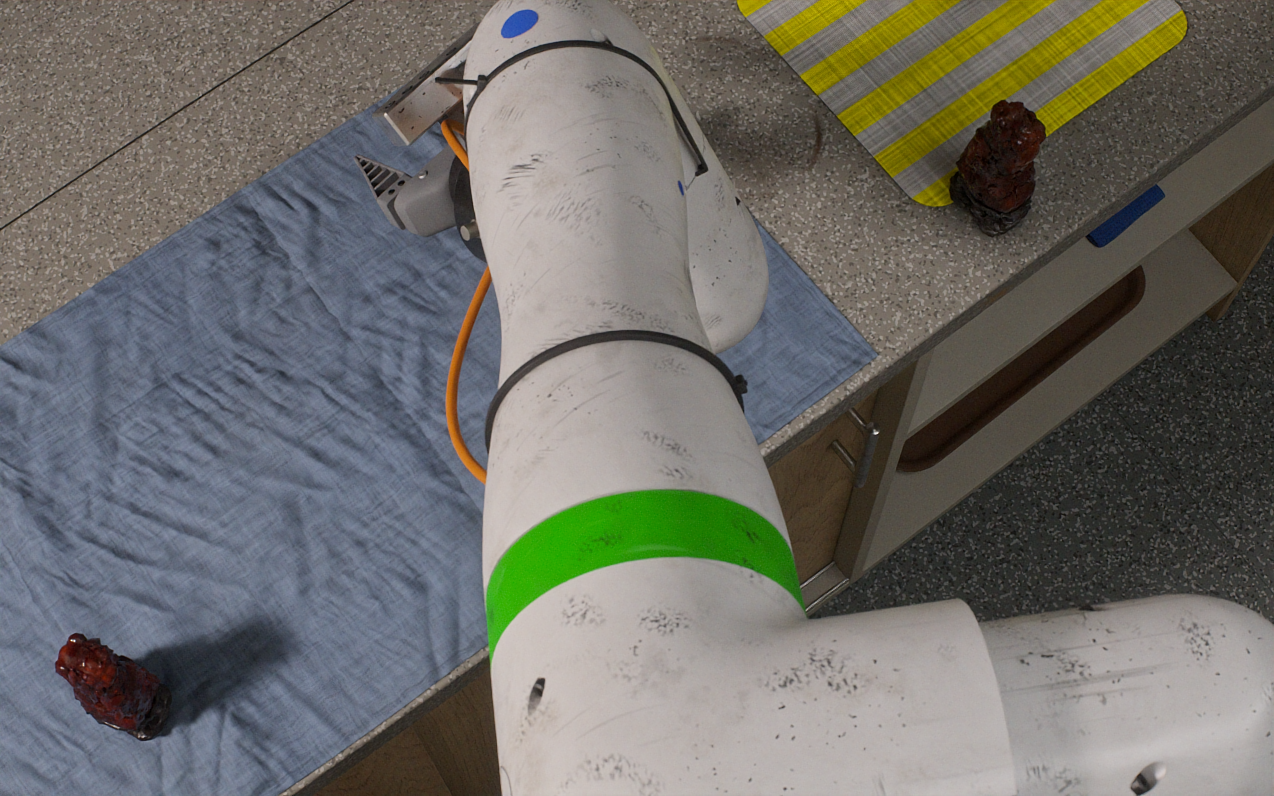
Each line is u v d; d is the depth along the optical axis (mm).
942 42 1514
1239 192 2189
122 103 1502
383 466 1386
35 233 1461
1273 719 669
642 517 725
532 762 680
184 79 1509
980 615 2286
